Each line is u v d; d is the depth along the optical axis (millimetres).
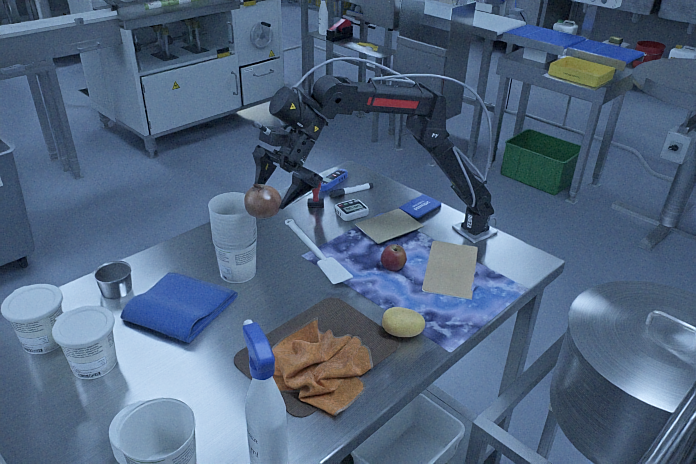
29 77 3469
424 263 1477
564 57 3151
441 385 2314
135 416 830
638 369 1052
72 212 3271
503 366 2404
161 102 3654
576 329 1141
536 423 2177
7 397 1109
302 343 1188
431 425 1839
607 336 1118
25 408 1090
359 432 1064
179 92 3714
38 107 3570
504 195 3537
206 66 3776
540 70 3290
